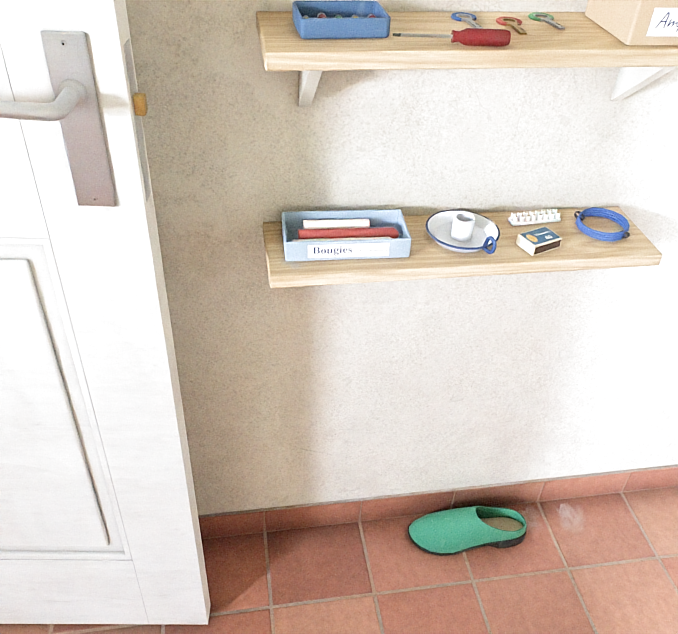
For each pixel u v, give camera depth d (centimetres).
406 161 98.7
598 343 128.8
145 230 76.6
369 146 96.4
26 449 99.5
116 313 83.8
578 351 129.3
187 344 113.3
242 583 138.6
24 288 81.7
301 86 86.3
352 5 80.2
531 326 123.2
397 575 141.5
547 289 118.3
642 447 151.8
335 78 89.6
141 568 118.5
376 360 122.4
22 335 86.2
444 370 126.7
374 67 74.2
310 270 91.9
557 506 156.5
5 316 84.3
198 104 88.9
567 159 102.8
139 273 80.2
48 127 68.9
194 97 88.2
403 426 134.7
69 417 95.6
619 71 95.0
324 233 95.0
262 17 80.8
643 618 136.7
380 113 93.6
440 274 94.6
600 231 100.5
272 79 88.4
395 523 151.1
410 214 104.4
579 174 104.8
